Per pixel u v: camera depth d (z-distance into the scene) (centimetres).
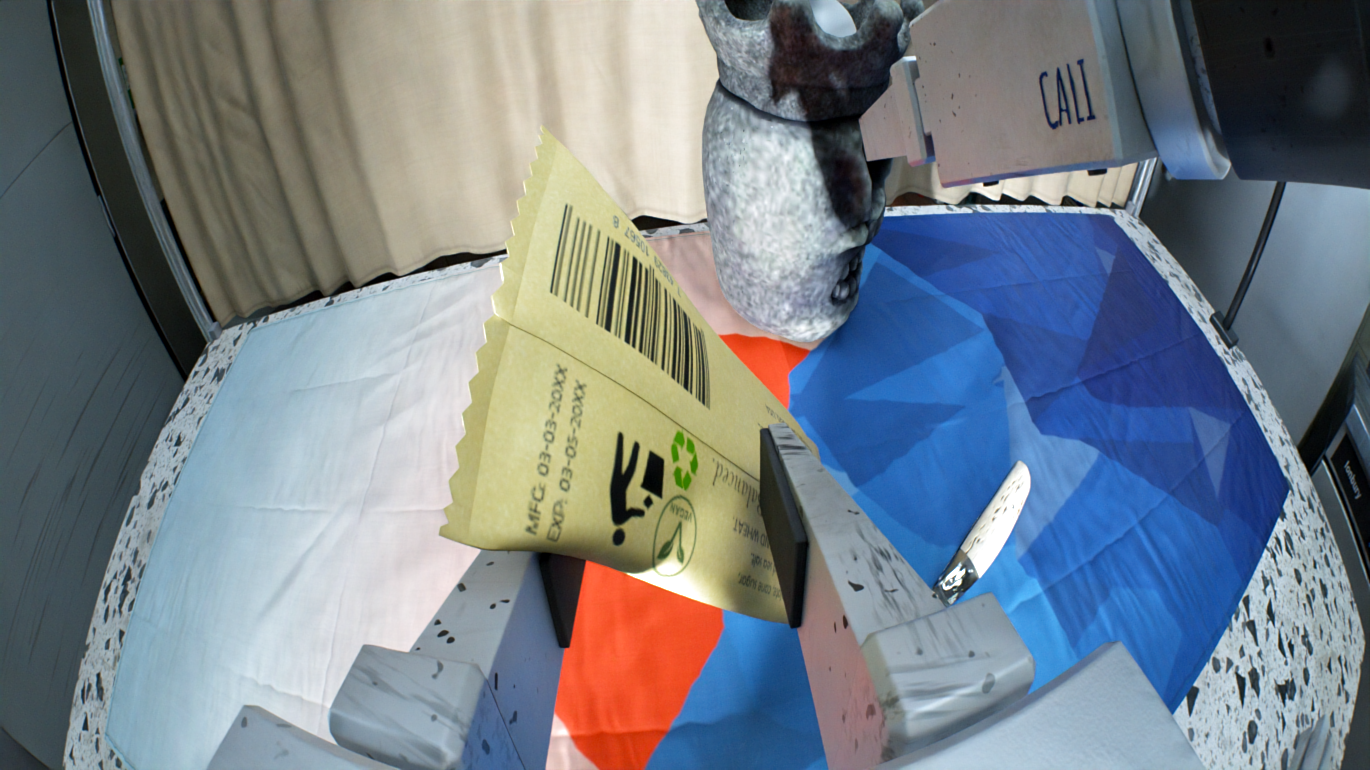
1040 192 54.2
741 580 9.6
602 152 47.0
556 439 6.4
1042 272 42.9
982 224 49.5
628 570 7.5
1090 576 21.3
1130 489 24.2
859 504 28.5
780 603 10.9
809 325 35.5
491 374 6.1
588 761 20.0
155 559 23.8
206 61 29.4
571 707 21.9
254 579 25.1
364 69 36.9
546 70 41.9
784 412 14.0
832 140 26.5
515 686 5.1
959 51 10.2
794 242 30.7
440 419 35.6
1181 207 57.7
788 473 7.8
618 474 7.0
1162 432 26.5
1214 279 49.1
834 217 29.2
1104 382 31.6
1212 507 19.7
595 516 6.6
